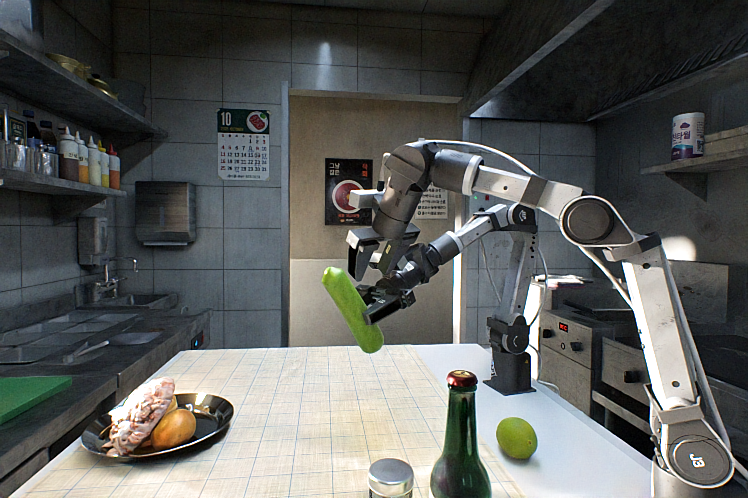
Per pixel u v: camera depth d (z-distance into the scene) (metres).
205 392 0.934
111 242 2.353
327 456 0.675
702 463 0.455
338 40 2.518
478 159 0.576
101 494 0.577
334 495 0.577
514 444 0.655
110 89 1.911
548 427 0.787
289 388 0.961
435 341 4.033
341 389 0.958
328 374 1.056
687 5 2.060
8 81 1.505
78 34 2.039
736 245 1.820
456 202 2.748
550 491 0.594
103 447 0.678
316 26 2.499
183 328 1.633
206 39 2.427
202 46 2.426
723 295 1.782
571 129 2.722
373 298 0.851
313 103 3.805
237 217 2.487
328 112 3.825
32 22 1.327
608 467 0.656
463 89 2.624
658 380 0.488
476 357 1.215
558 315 1.954
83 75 1.666
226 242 2.484
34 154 1.387
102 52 2.256
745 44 1.723
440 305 4.025
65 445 0.953
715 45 1.909
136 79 2.389
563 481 0.618
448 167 0.582
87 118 1.996
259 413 0.830
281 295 2.534
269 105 2.484
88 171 1.742
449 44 2.602
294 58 2.491
